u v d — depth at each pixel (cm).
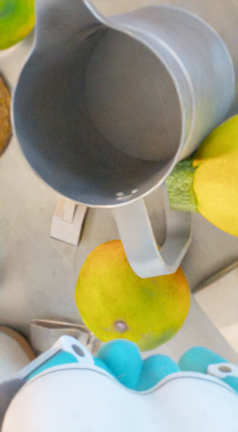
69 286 43.0
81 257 41.7
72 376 15.3
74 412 14.3
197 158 30.5
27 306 44.8
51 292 43.6
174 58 24.3
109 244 37.0
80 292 36.6
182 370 27.2
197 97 25.8
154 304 34.6
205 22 32.4
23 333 45.9
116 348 23.2
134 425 14.3
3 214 42.4
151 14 29.2
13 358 43.2
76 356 21.6
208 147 29.9
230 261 38.5
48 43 24.0
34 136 26.1
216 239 38.2
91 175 27.8
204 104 27.1
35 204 41.3
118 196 25.5
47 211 41.2
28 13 32.7
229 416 14.7
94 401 14.6
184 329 41.4
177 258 28.7
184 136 22.6
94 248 41.2
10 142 40.1
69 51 27.3
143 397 15.6
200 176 29.7
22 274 43.8
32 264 43.2
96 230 40.6
